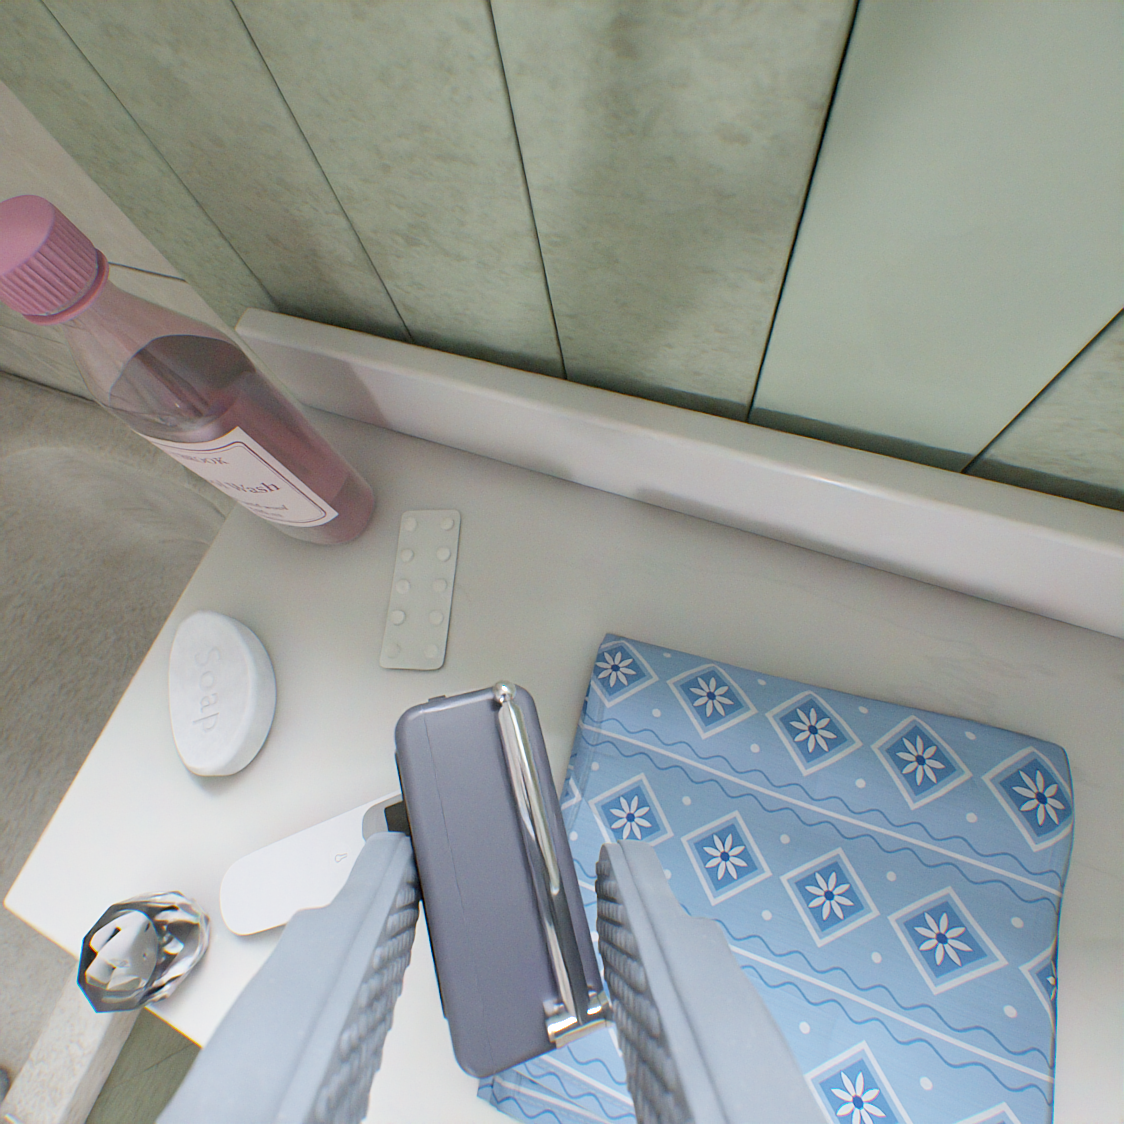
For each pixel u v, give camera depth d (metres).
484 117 0.193
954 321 0.194
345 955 0.085
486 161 0.208
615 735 0.290
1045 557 0.244
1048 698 0.278
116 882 0.327
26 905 0.332
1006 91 0.136
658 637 0.320
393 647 0.338
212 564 0.386
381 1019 0.096
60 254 0.195
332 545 0.375
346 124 0.217
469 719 0.120
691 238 0.204
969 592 0.294
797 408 0.262
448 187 0.225
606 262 0.228
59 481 0.857
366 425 0.402
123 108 0.256
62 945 0.322
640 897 0.106
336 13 0.181
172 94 0.236
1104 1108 0.229
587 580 0.338
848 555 0.307
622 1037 0.099
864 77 0.144
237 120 0.235
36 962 0.970
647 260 0.220
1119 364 0.186
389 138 0.215
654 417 0.278
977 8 0.126
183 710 0.327
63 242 0.195
